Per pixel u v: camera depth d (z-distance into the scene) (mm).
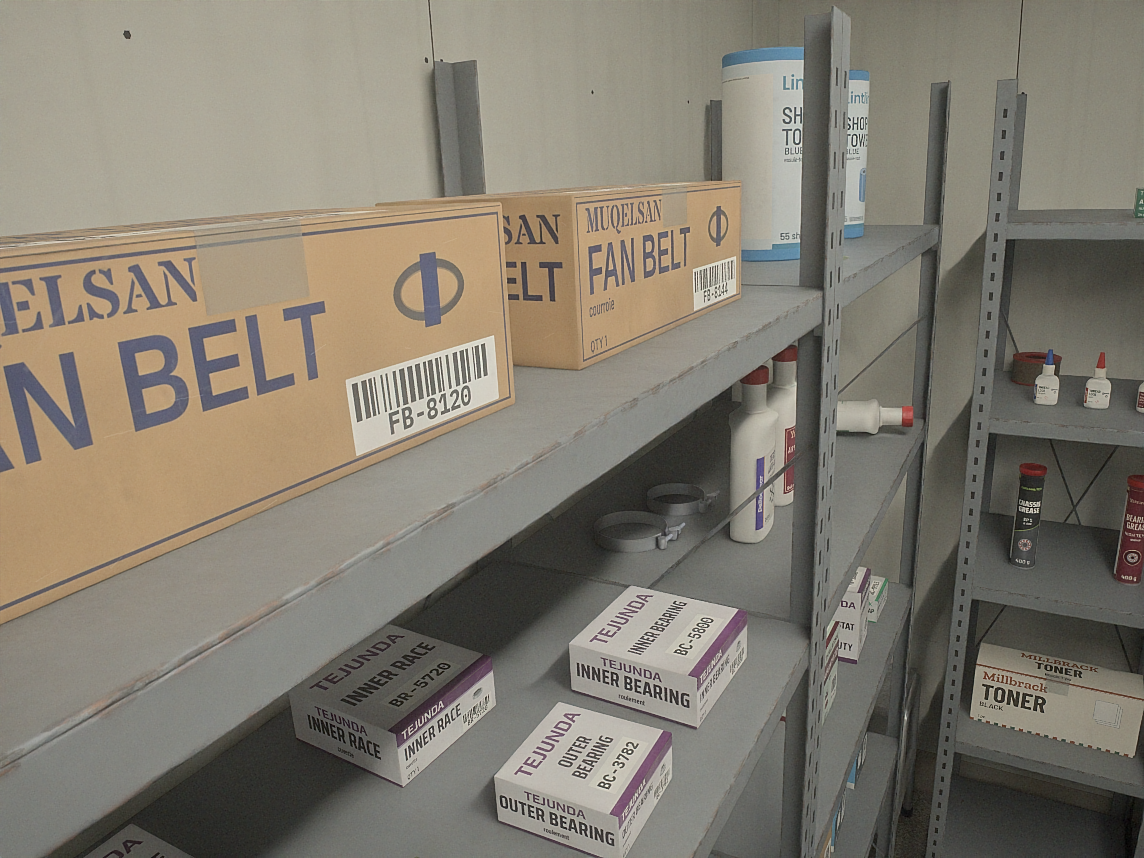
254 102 789
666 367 538
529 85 1184
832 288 842
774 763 1297
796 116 1053
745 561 1133
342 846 673
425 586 321
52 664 227
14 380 246
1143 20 1753
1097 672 1883
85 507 269
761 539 1188
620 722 737
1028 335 2037
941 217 1569
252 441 322
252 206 800
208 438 306
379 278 370
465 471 365
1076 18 1812
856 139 1346
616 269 572
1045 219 1619
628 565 1140
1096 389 1702
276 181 821
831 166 792
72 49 636
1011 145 1539
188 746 234
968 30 1923
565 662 919
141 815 715
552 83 1236
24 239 338
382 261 370
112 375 272
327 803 722
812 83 805
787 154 1063
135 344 278
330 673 816
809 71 803
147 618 251
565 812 651
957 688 1875
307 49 836
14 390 246
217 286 301
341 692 784
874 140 2092
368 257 363
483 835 679
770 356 689
